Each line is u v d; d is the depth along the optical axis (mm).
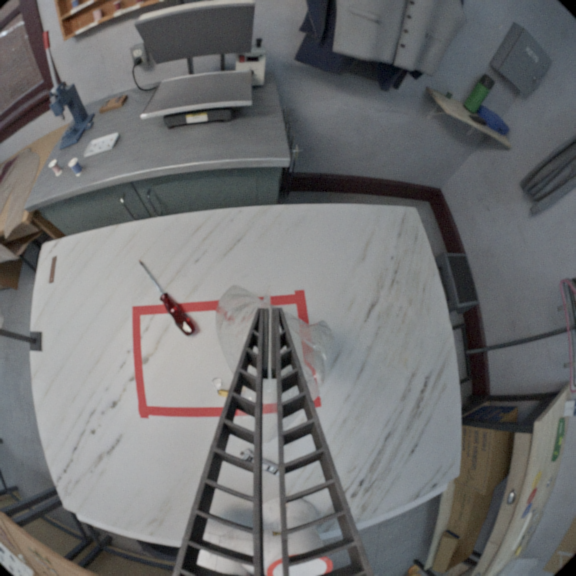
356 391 526
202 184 655
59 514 598
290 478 447
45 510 329
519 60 311
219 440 60
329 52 578
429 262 656
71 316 492
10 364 934
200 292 558
